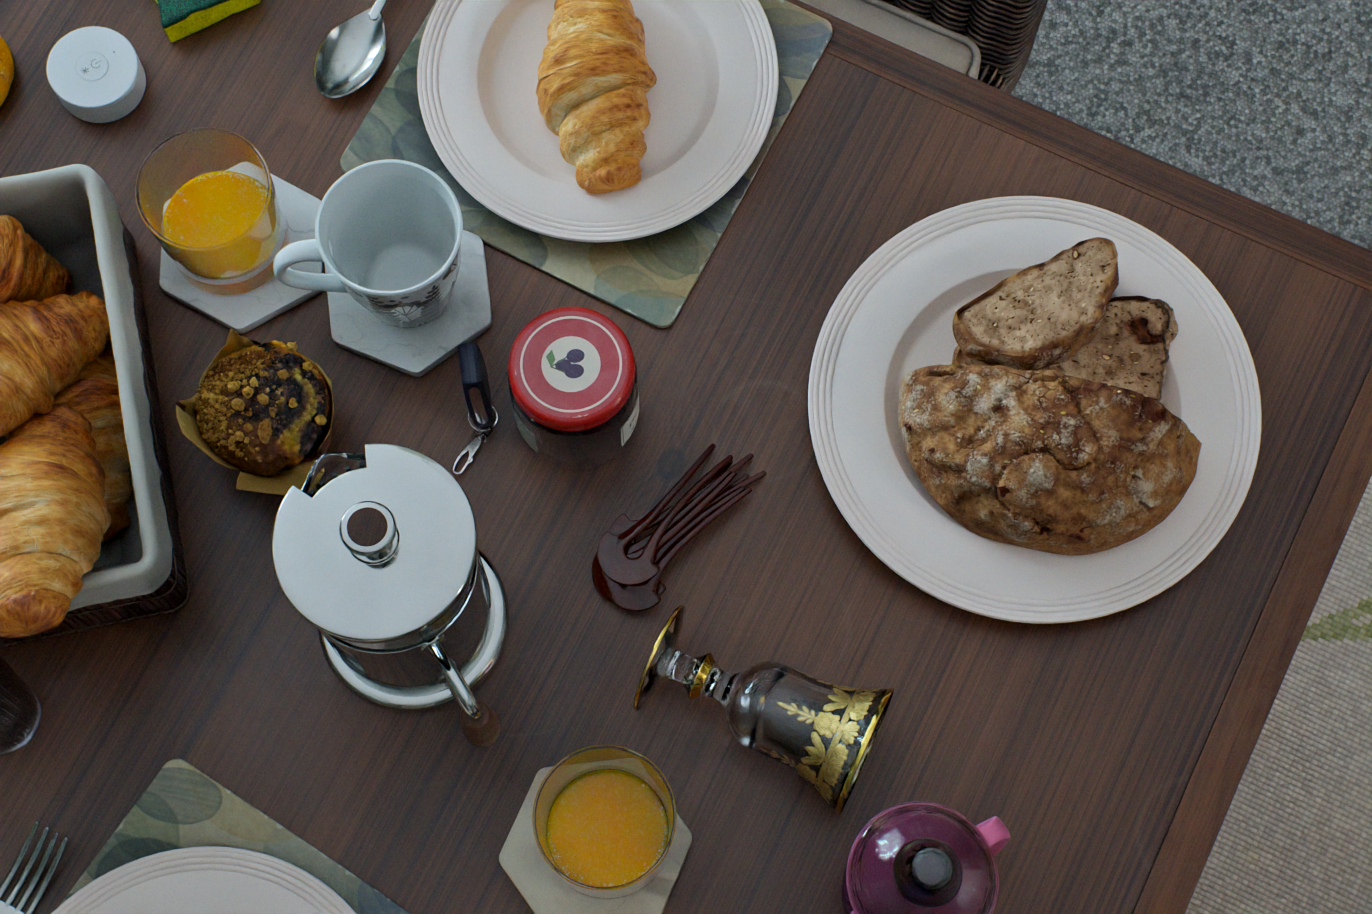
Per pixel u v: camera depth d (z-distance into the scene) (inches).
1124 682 53.01
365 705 52.79
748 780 52.29
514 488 54.36
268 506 54.21
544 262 55.90
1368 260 56.17
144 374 53.32
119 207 56.48
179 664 53.07
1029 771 52.38
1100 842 51.91
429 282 51.31
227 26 57.96
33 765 52.37
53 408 51.78
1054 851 51.85
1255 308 55.78
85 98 56.27
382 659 48.14
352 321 55.18
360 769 52.35
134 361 51.86
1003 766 52.41
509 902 51.46
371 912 51.21
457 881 51.60
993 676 53.04
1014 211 55.70
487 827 51.96
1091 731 52.67
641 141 55.64
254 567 53.76
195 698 52.83
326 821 52.00
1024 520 51.70
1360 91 90.36
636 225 55.40
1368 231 88.60
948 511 53.06
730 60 56.86
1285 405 55.04
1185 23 91.24
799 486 54.40
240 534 54.00
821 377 54.37
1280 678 53.07
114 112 56.73
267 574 53.71
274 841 51.68
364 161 56.68
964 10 70.37
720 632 53.33
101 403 52.60
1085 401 51.42
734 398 55.06
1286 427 54.88
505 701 52.82
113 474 53.17
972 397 52.15
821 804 52.14
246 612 53.44
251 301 55.32
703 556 53.87
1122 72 90.61
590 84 55.08
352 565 45.86
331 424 52.68
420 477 46.47
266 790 52.20
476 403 53.04
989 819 49.48
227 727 52.63
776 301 55.81
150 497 50.32
